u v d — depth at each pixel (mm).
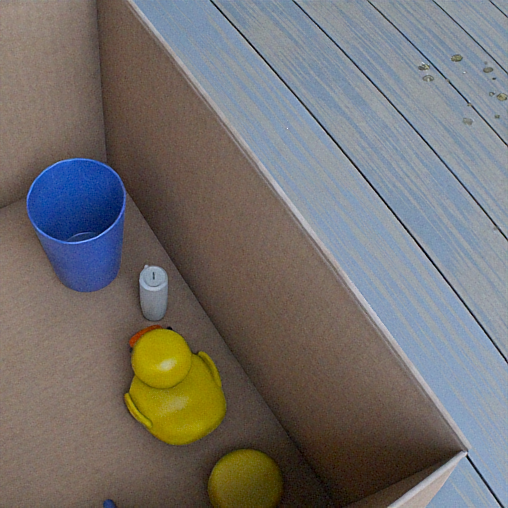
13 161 535
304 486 495
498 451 529
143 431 501
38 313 535
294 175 636
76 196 525
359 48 734
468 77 737
